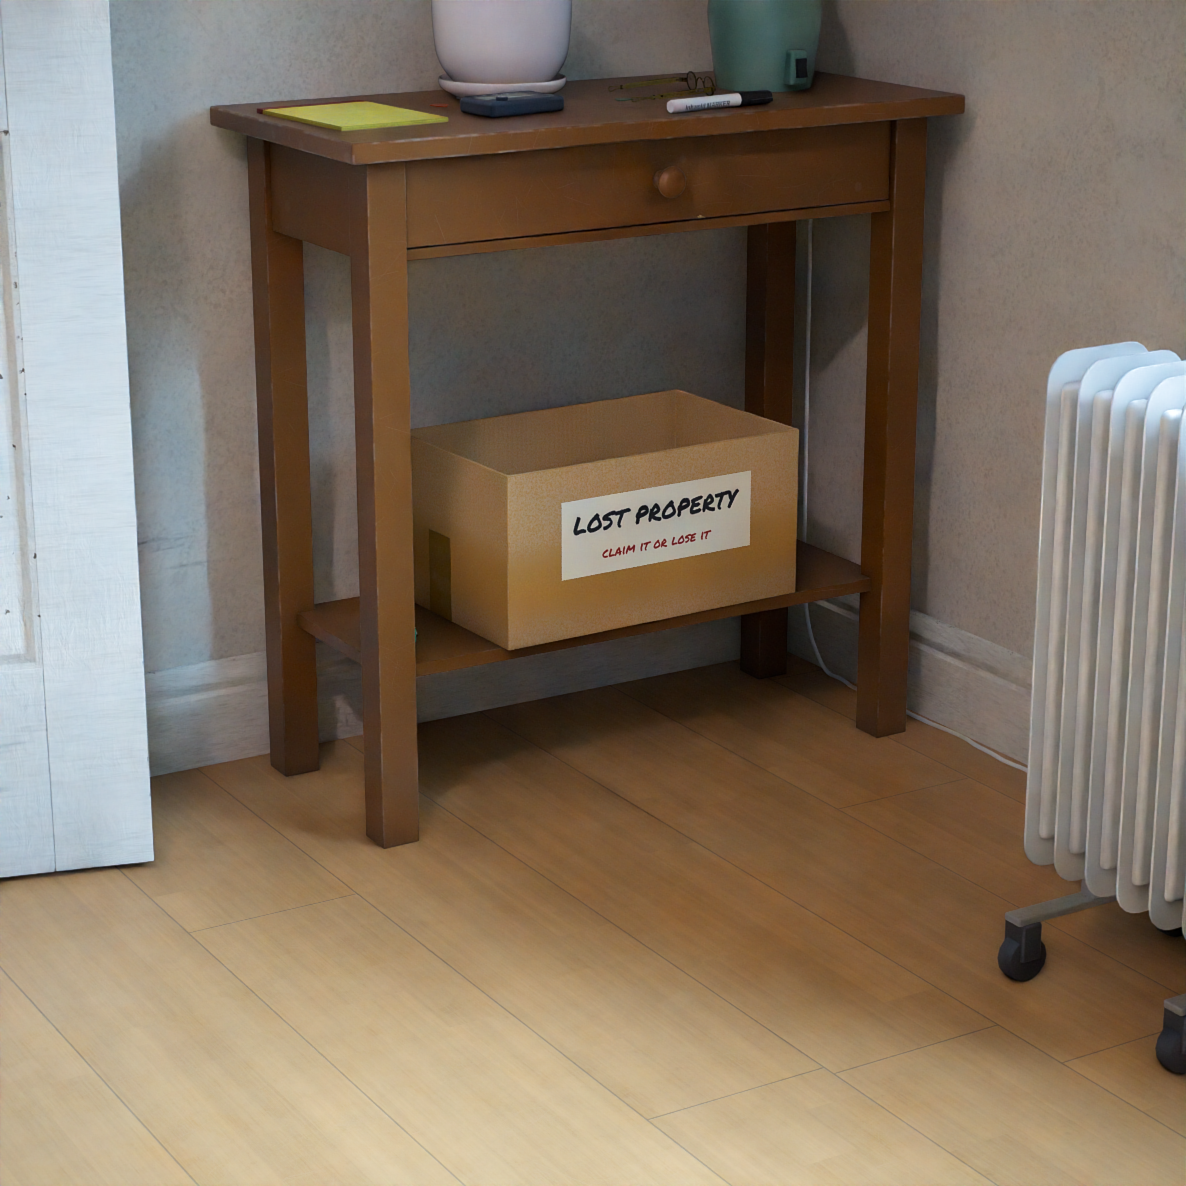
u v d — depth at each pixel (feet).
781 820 9.937
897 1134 7.669
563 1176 7.444
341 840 9.759
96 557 9.131
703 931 8.998
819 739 10.758
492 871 9.485
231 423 10.222
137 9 9.615
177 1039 8.243
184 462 10.161
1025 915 8.563
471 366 10.705
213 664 10.416
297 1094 7.903
